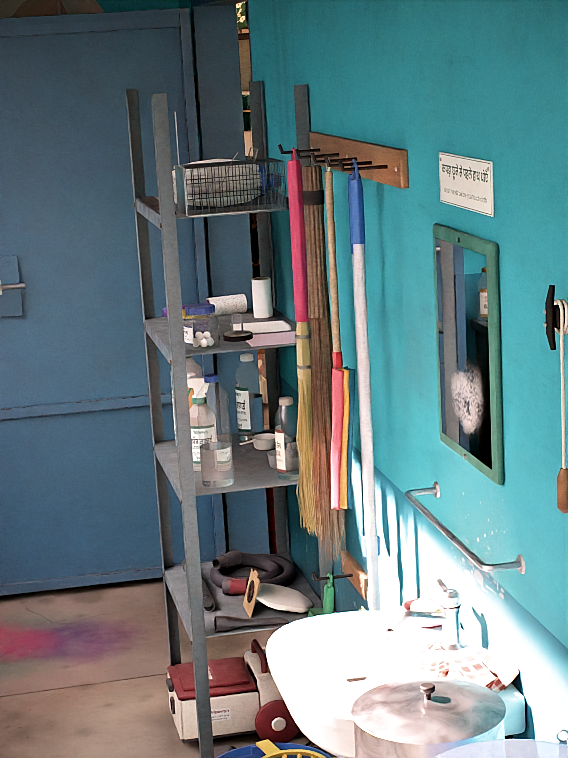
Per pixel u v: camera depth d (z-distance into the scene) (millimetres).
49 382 5124
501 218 2314
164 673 4577
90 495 5231
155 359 4066
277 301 4070
